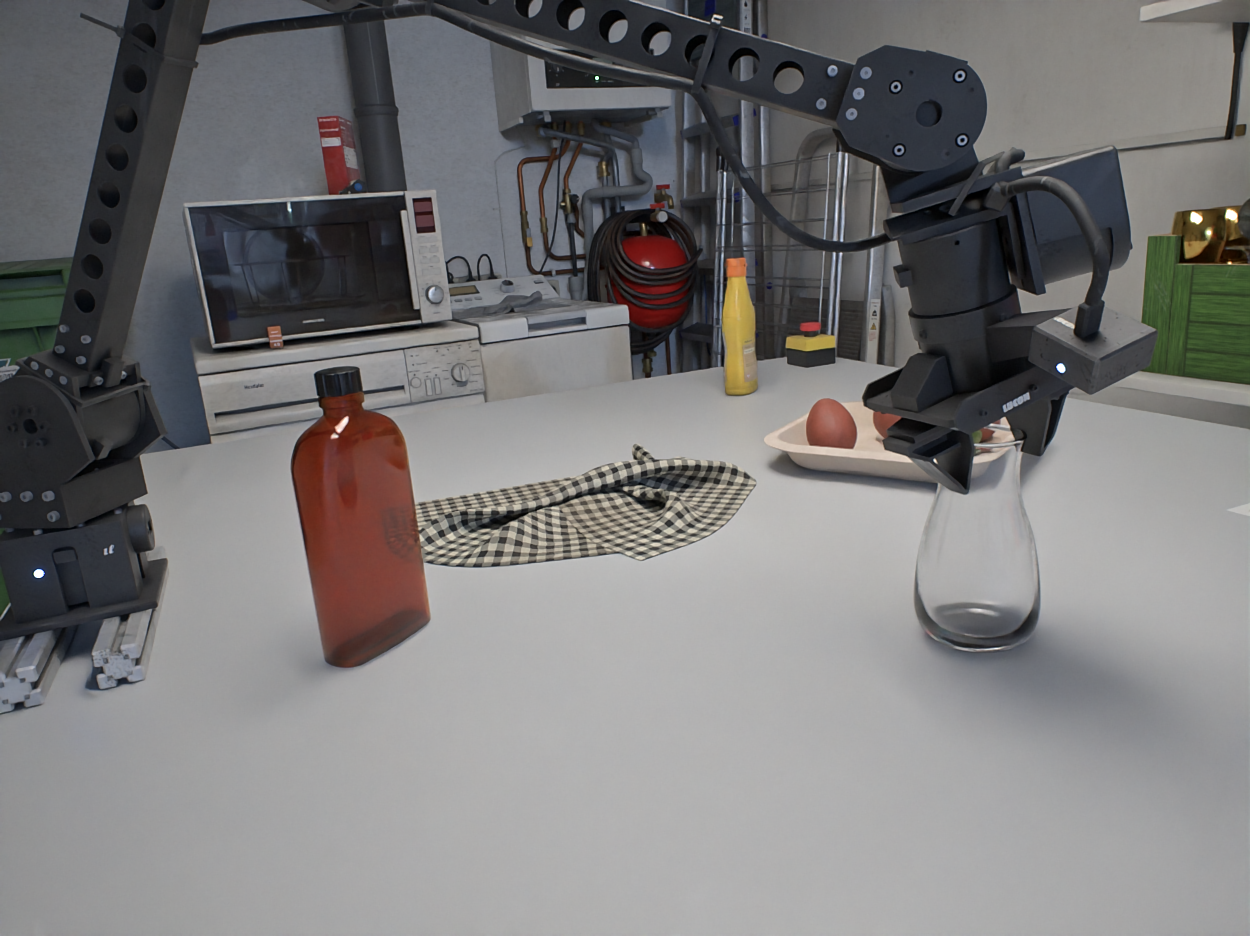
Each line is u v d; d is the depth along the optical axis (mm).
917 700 541
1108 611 635
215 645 696
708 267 2879
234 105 2477
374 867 435
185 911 417
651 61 521
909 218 518
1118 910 375
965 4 1955
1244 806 431
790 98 512
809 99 510
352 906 411
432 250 2013
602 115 2701
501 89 2686
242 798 499
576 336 2196
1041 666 569
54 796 516
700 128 2817
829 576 731
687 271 2769
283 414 1874
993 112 1934
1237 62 1459
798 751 500
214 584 824
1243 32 1443
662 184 2974
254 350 1894
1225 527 769
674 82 514
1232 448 985
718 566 770
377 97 2412
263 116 2511
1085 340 450
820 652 608
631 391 1591
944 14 2012
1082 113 1742
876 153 497
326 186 2613
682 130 2924
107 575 694
